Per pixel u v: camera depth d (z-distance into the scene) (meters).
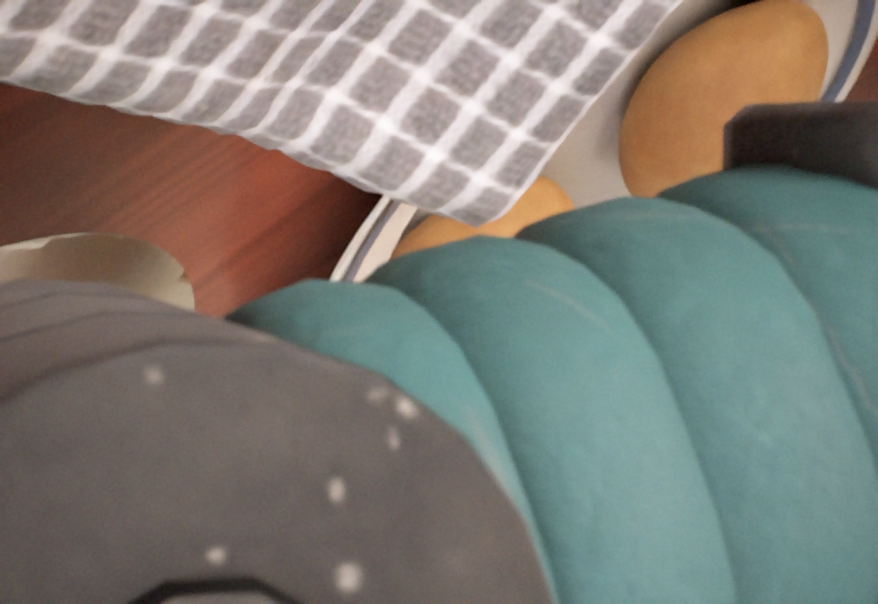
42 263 0.356
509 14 0.323
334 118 0.327
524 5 0.324
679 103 0.505
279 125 0.320
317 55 0.313
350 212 0.494
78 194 0.412
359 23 0.312
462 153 0.339
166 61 0.285
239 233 0.468
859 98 0.656
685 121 0.507
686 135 0.510
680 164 0.518
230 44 0.292
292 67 0.309
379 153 0.333
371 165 0.334
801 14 0.512
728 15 0.509
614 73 0.343
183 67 0.289
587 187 0.566
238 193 0.453
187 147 0.424
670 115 0.508
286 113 0.320
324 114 0.326
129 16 0.272
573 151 0.541
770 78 0.503
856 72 0.577
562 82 0.337
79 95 0.281
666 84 0.505
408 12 0.318
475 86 0.331
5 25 0.257
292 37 0.301
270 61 0.303
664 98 0.506
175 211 0.442
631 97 0.523
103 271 0.371
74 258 0.362
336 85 0.323
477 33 0.325
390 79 0.326
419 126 0.333
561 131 0.346
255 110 0.311
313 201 0.478
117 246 0.369
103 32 0.270
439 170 0.340
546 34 0.329
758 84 0.502
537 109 0.339
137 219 0.435
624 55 0.340
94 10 0.266
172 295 0.396
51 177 0.402
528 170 0.348
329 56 0.316
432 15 0.320
